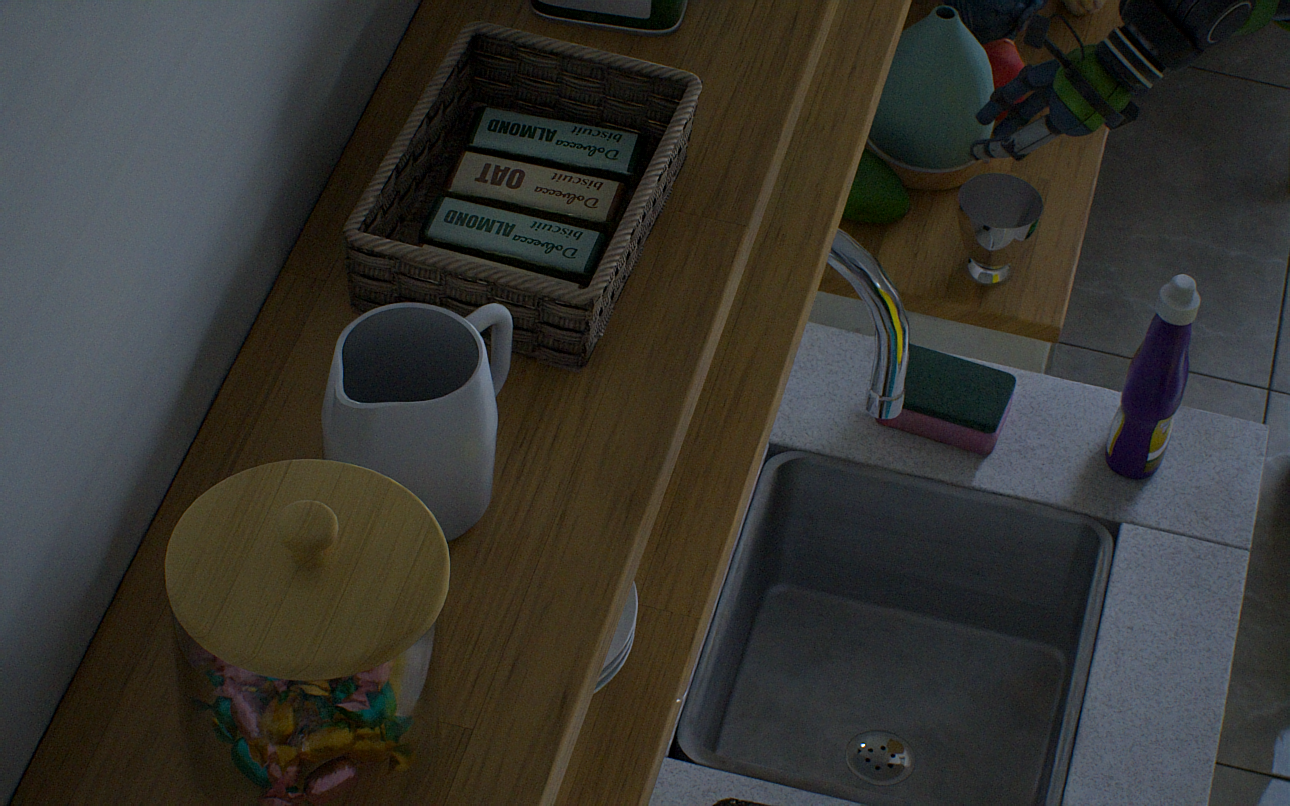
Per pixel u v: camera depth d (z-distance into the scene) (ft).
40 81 3.521
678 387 4.612
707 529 5.676
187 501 4.387
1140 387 7.577
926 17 9.669
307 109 4.693
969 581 7.901
